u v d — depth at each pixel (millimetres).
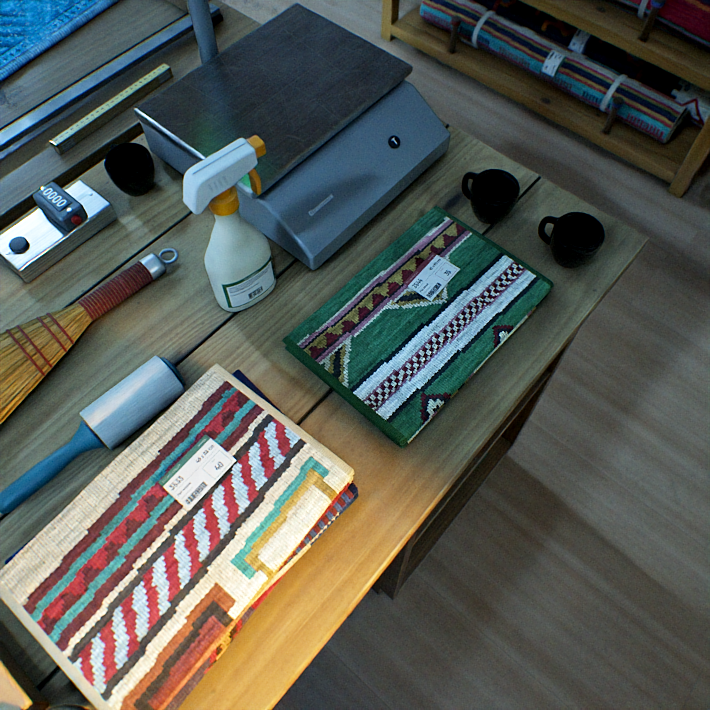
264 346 803
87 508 625
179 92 885
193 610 578
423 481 715
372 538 684
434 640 1383
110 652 560
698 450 1597
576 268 863
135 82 1087
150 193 934
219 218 707
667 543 1484
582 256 820
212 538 610
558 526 1505
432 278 823
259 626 642
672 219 1974
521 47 2147
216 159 654
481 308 801
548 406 1659
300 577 665
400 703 1323
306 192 833
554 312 828
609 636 1385
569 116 2105
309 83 894
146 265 832
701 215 1982
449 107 2232
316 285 850
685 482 1556
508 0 2235
